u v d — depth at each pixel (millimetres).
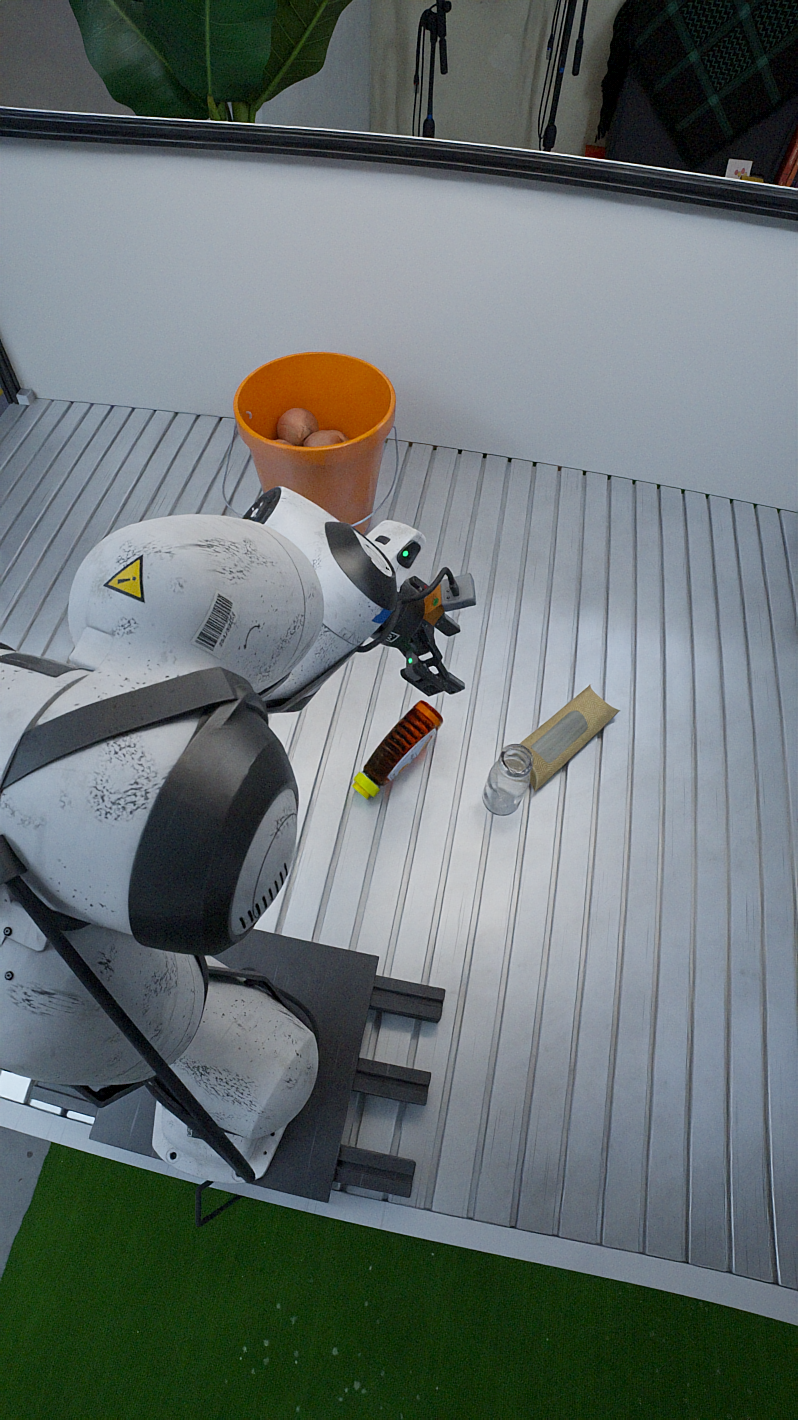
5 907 312
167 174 1105
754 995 936
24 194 1170
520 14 2169
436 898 1008
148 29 1166
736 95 2030
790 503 1413
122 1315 1276
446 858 1050
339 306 1263
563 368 1280
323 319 1292
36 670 315
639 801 1088
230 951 918
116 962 335
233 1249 1337
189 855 274
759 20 1888
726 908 1012
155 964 375
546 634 1262
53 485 1424
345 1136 844
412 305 1235
